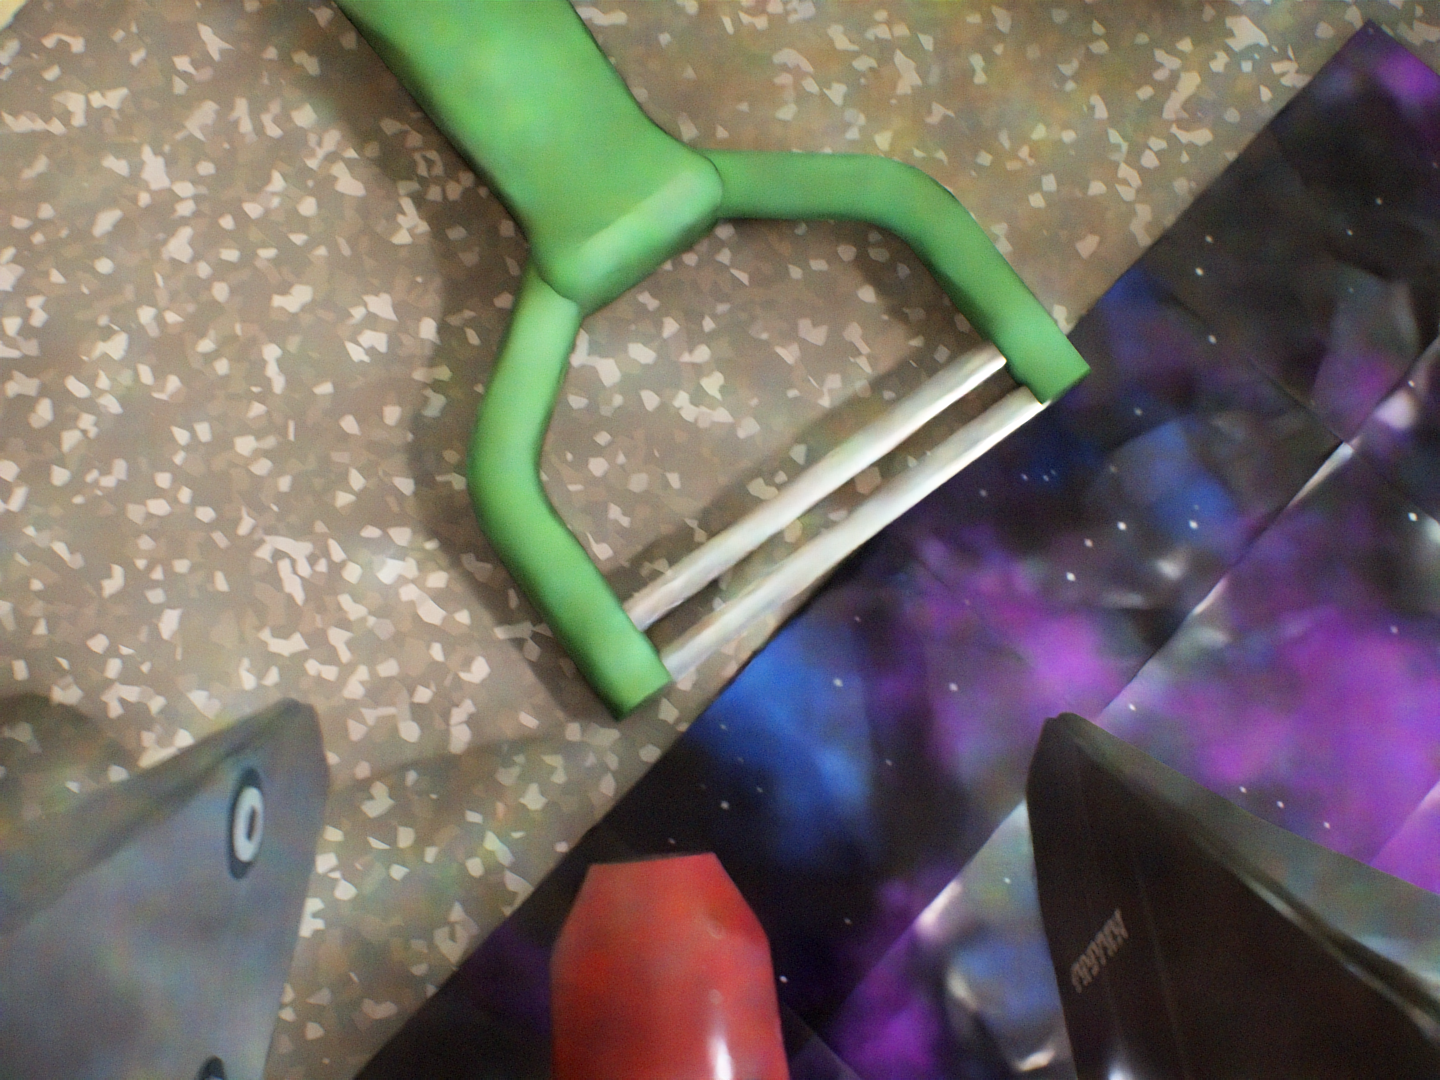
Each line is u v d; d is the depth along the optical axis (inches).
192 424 7.42
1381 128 7.86
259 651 7.17
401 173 7.74
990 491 7.38
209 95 7.82
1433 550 7.35
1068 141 7.85
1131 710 7.15
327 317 7.56
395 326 7.55
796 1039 6.79
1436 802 7.08
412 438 7.42
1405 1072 3.11
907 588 7.26
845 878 6.95
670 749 7.07
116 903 3.93
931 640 7.21
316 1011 6.81
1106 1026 5.06
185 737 7.08
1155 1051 4.59
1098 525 7.35
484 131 7.15
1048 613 7.25
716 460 7.43
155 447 7.39
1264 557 7.33
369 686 7.15
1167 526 7.36
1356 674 7.21
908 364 7.56
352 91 7.84
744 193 7.28
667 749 7.11
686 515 7.36
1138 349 7.56
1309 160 7.81
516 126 7.13
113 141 7.75
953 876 6.96
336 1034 6.79
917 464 7.18
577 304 7.21
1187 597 7.28
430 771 7.06
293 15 7.93
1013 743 7.11
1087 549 7.32
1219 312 7.61
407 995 6.83
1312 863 4.01
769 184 7.28
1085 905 5.26
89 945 3.78
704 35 7.95
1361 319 7.62
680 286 7.63
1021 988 6.86
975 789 7.05
